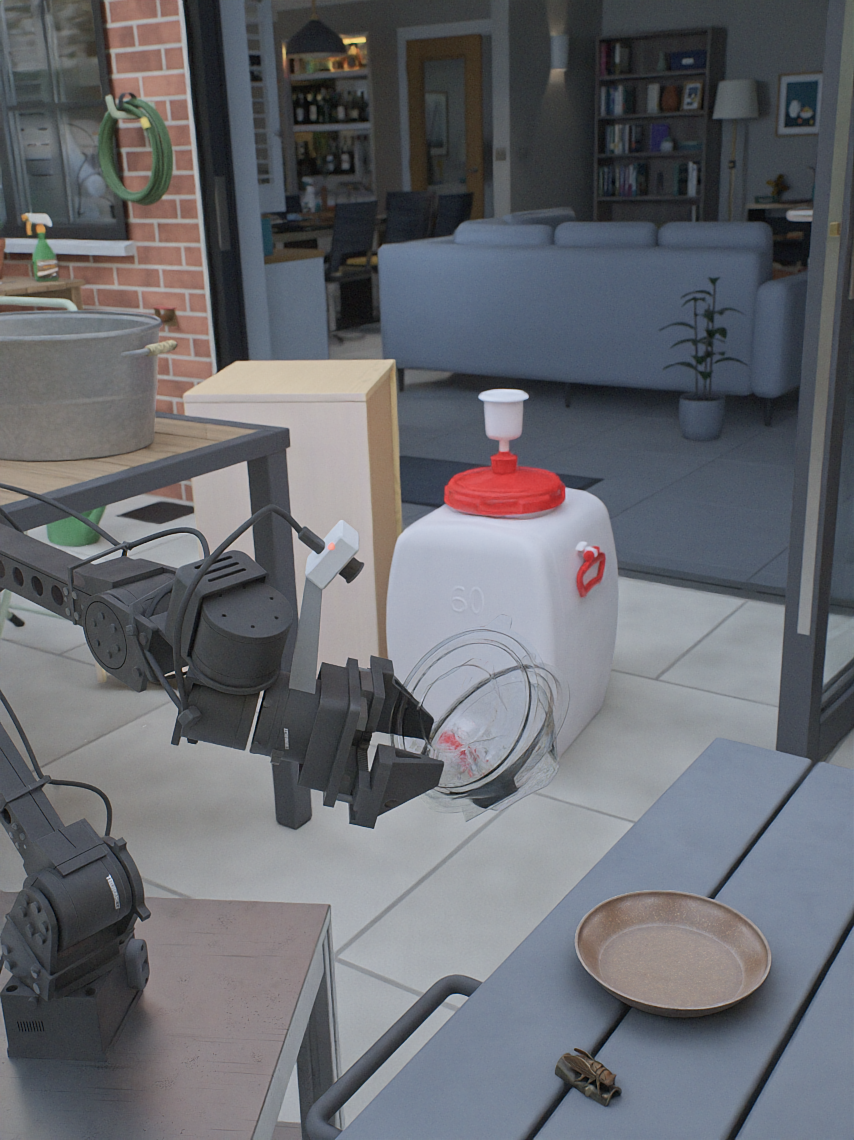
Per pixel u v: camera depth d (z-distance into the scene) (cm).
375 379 265.9
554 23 865.9
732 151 873.1
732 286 511.1
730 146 896.5
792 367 518.4
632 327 541.0
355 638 269.8
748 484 438.5
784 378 513.7
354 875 208.1
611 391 614.1
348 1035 170.6
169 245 407.8
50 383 178.2
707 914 99.4
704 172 881.7
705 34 881.5
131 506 436.3
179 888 206.2
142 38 388.6
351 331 855.1
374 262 819.9
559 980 94.4
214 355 412.8
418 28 1007.7
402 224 807.5
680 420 507.3
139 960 111.1
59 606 89.3
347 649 270.9
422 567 234.0
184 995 114.4
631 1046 87.3
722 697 270.5
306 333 464.6
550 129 884.4
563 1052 86.9
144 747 256.2
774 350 508.6
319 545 76.5
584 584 239.4
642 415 556.9
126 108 385.5
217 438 196.0
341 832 221.5
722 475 451.6
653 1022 89.6
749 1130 79.7
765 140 881.6
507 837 218.1
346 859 212.9
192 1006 112.9
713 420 499.7
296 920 124.9
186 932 123.7
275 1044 107.7
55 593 93.1
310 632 78.1
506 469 239.3
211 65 385.6
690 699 270.0
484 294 578.6
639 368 545.2
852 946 97.4
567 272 550.9
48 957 101.2
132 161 406.2
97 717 270.8
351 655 271.3
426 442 518.8
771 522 393.8
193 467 184.9
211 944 121.6
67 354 176.7
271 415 255.3
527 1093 83.3
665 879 106.9
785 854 110.1
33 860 104.0
